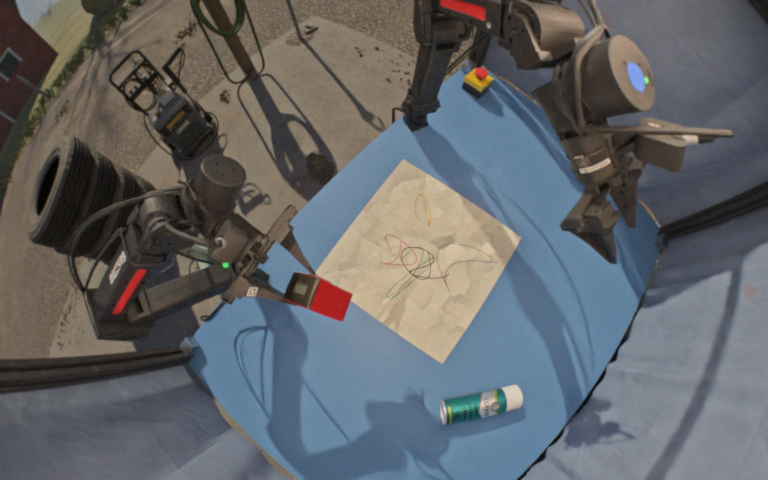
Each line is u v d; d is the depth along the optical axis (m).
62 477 0.104
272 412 0.587
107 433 0.248
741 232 0.308
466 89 0.749
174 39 2.123
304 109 1.730
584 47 0.133
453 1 0.259
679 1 0.173
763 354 0.147
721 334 0.283
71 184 0.791
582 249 0.653
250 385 0.600
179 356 0.556
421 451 0.564
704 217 0.445
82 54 2.577
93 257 1.156
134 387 0.398
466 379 0.599
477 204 0.681
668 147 0.130
